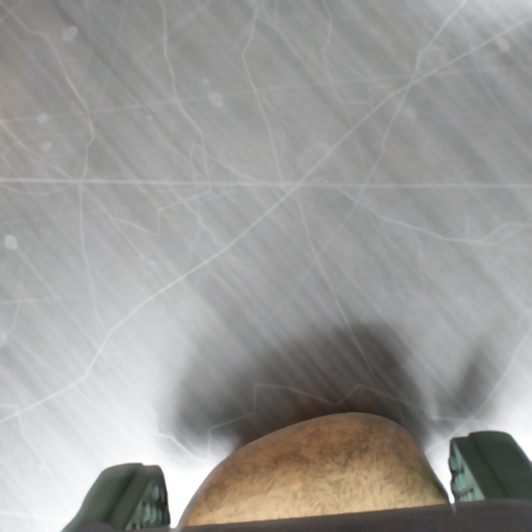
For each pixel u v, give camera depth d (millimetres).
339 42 170
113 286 176
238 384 173
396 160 168
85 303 177
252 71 172
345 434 138
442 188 167
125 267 176
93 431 177
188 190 174
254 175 172
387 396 169
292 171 171
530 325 165
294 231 171
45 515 179
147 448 176
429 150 167
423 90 167
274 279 172
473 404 167
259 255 172
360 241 169
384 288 169
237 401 173
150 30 175
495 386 166
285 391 172
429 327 168
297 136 171
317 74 170
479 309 166
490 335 166
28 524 180
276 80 171
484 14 166
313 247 171
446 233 167
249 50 172
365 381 170
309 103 170
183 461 175
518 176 165
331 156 170
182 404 175
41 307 179
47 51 178
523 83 165
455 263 167
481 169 166
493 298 166
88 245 177
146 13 175
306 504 128
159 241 175
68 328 178
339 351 170
